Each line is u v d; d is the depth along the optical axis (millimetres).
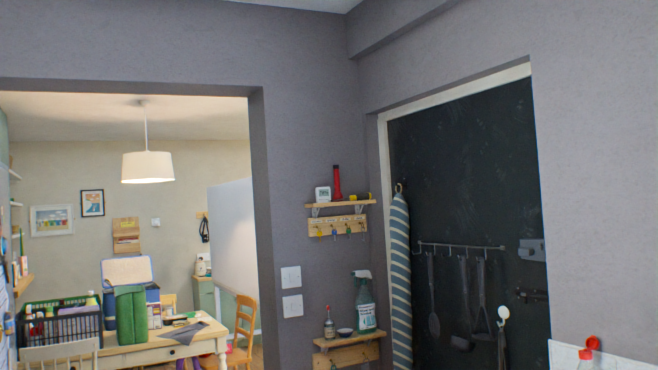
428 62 1878
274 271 2108
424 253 2083
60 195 5474
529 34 1454
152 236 5865
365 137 2311
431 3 1767
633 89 1185
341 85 2301
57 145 5491
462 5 1700
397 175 2236
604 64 1249
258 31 2143
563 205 1376
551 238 1416
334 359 2183
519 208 1621
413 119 2112
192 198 6092
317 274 2191
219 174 6252
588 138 1299
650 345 1170
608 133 1248
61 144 5509
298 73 2212
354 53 2267
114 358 3313
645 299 1178
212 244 5504
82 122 4527
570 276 1364
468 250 1844
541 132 1432
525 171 1592
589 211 1305
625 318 1225
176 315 4004
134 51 1920
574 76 1327
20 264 3710
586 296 1322
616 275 1243
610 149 1245
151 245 5854
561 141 1373
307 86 2226
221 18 2076
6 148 3894
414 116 2105
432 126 2002
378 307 2272
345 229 2245
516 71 1589
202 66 2030
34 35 1774
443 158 1950
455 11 1732
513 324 1662
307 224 2186
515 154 1626
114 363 3311
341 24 2321
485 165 1749
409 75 1988
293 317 2132
